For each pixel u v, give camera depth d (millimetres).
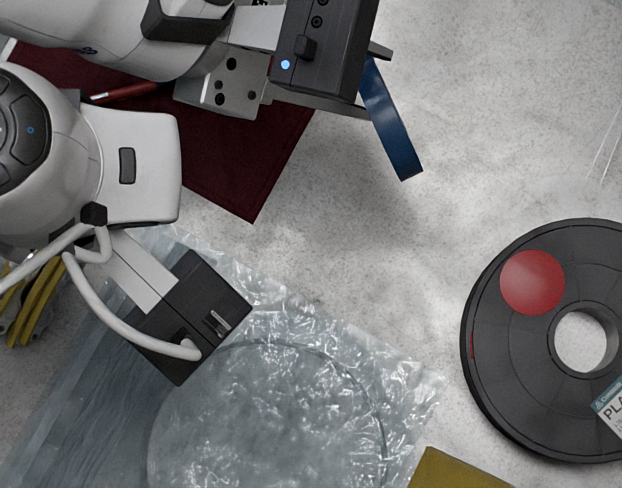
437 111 1514
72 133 909
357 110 1232
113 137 1012
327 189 1508
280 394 1493
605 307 1430
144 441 1491
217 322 1046
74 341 1499
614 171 1508
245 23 1076
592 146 1510
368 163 1510
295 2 1036
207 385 1495
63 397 1495
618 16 1520
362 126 1513
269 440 1490
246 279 1502
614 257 1435
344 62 1022
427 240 1504
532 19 1520
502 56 1517
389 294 1500
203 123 1514
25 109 874
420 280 1501
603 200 1506
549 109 1513
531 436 1423
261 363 1496
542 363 1428
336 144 1512
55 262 1483
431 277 1501
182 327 1038
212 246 1505
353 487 1486
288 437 1490
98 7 1029
